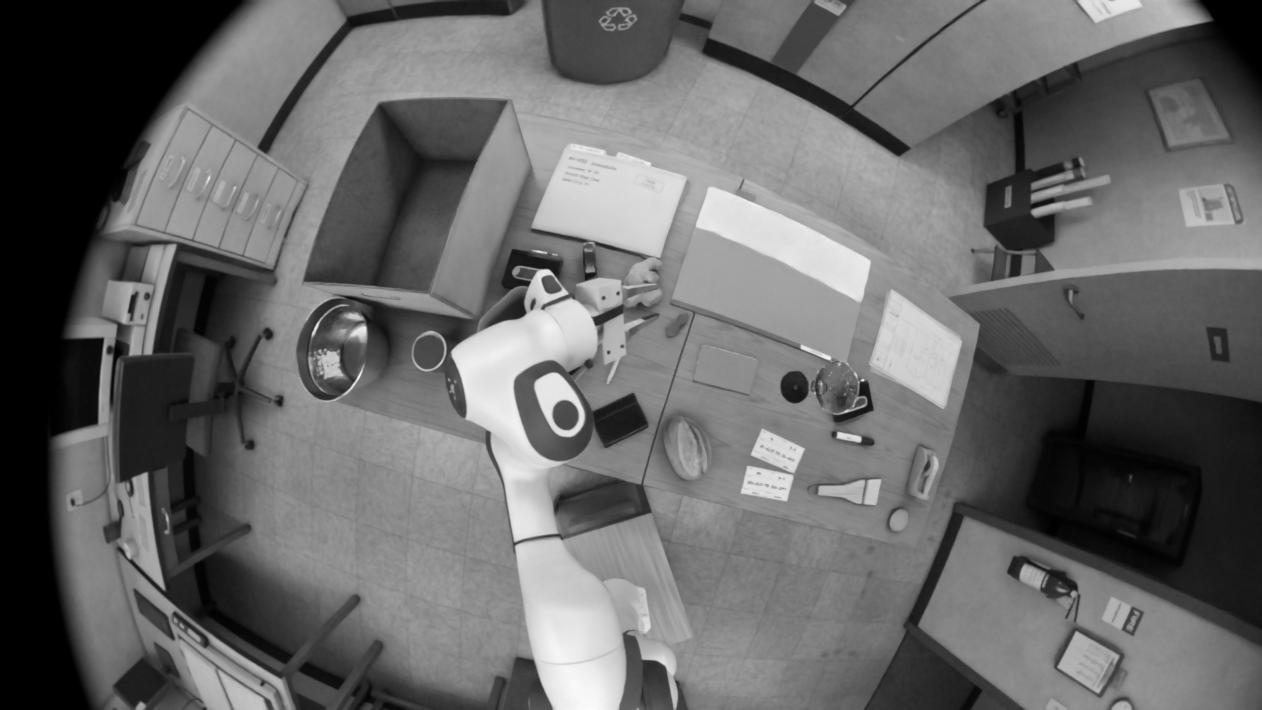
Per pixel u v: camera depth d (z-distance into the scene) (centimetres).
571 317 39.8
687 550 177.9
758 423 91.4
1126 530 161.3
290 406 107.4
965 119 168.3
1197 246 69.8
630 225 72.3
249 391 89.0
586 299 44.1
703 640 191.4
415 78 84.2
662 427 85.3
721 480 91.8
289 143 65.0
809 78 125.3
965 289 137.4
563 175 65.1
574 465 81.6
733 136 139.9
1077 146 129.9
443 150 51.7
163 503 41.6
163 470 41.3
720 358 84.7
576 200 67.6
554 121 61.3
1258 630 38.1
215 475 91.3
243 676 55.8
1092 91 98.3
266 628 114.4
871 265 90.7
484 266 61.6
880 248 172.2
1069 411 252.5
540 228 67.1
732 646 197.3
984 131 174.4
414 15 61.7
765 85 135.5
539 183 65.0
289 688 71.6
